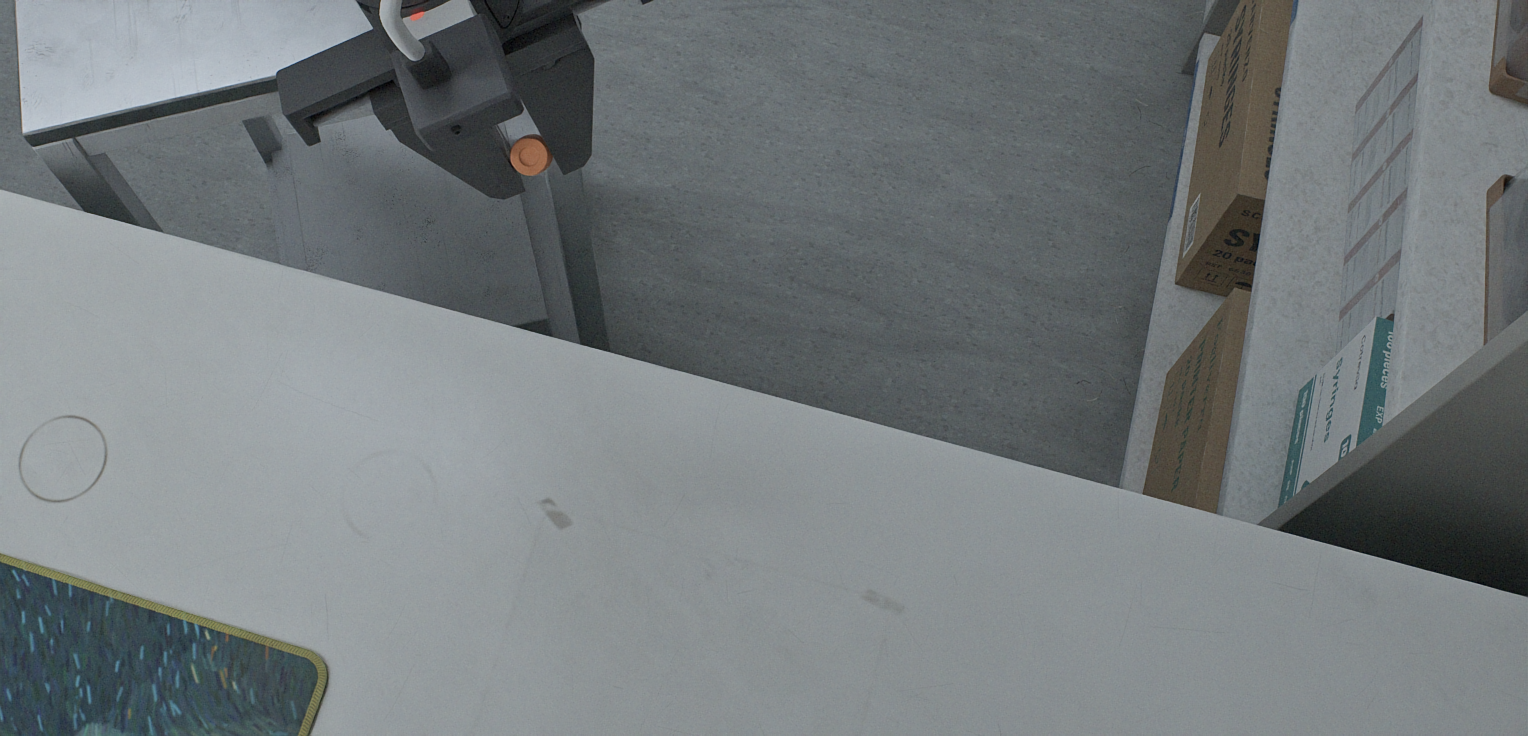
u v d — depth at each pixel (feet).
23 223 2.653
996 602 2.459
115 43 2.826
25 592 2.395
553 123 1.991
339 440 2.522
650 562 2.463
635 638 2.416
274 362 2.570
